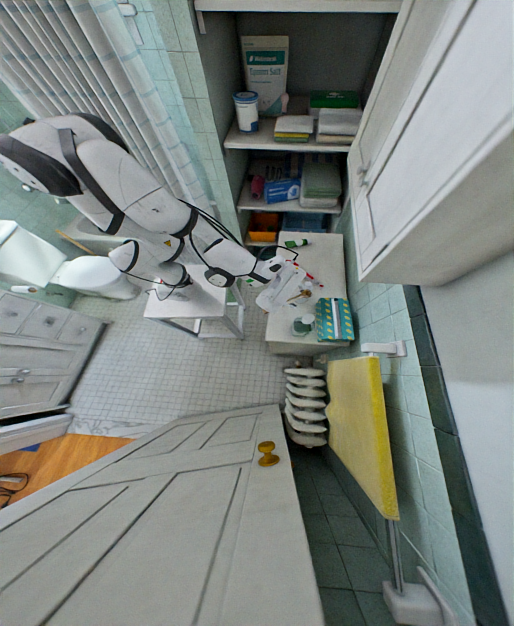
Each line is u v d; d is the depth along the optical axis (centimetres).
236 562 26.3
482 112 17.4
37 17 54.9
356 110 87.0
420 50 27.9
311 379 93.5
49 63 63.7
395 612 30.7
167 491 47.0
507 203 20.8
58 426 127.9
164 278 77.9
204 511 37.6
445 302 38.6
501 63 16.8
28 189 140.5
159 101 75.2
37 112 78.1
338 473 80.2
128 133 83.6
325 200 114.8
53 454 128.9
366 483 43.4
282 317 83.1
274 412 113.8
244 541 29.4
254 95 79.9
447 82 22.8
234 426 96.1
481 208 21.6
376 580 42.0
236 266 47.6
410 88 29.4
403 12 34.4
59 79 67.0
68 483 57.5
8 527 41.6
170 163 97.7
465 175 18.4
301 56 96.9
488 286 31.0
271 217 156.9
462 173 18.7
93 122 34.5
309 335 79.5
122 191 34.3
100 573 28.0
